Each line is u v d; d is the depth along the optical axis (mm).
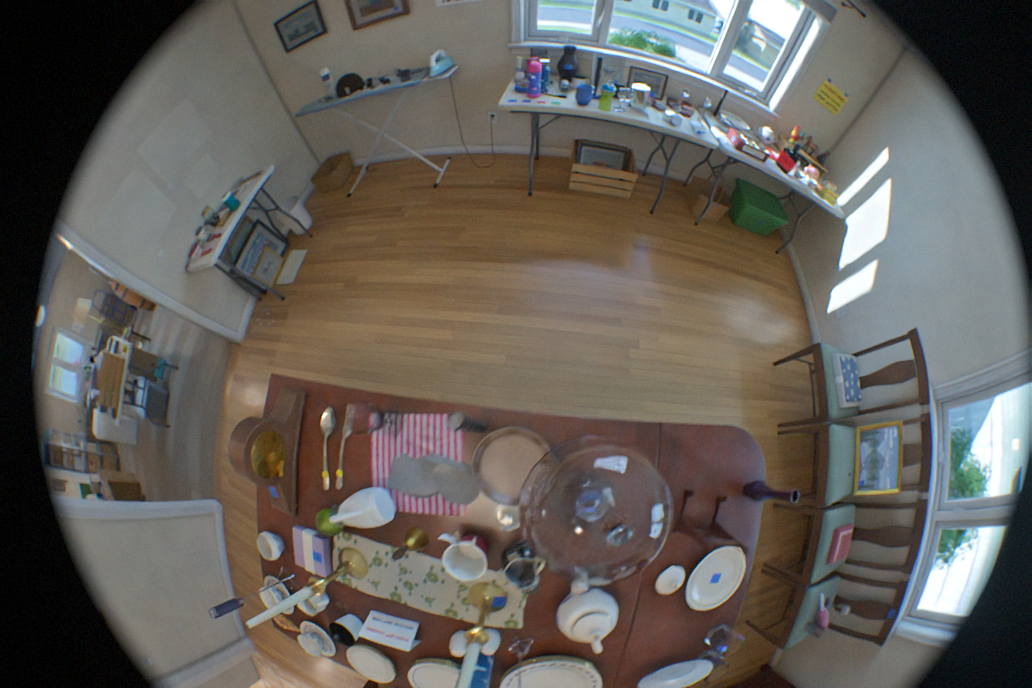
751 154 1035
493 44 974
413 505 579
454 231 1671
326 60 803
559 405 1405
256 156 1054
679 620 500
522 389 1421
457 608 511
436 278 1576
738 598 507
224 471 1185
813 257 1491
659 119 1058
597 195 1790
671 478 609
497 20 796
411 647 420
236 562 995
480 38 923
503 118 1582
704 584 523
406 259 1612
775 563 1143
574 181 1812
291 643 860
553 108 1048
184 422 1234
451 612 506
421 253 1623
